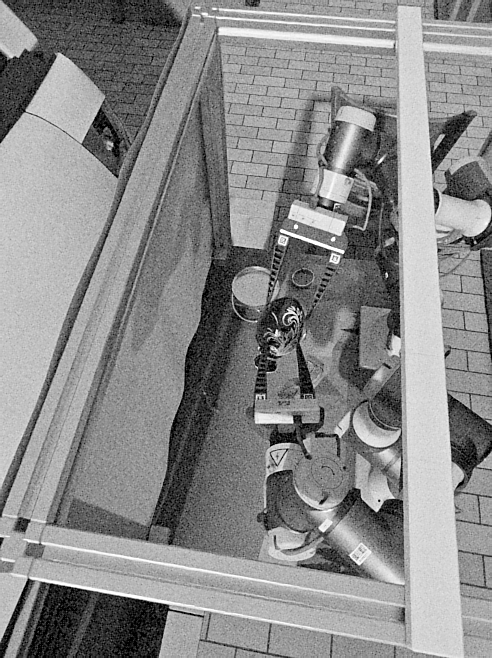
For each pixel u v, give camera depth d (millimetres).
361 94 2728
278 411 606
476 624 333
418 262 461
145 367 758
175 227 818
